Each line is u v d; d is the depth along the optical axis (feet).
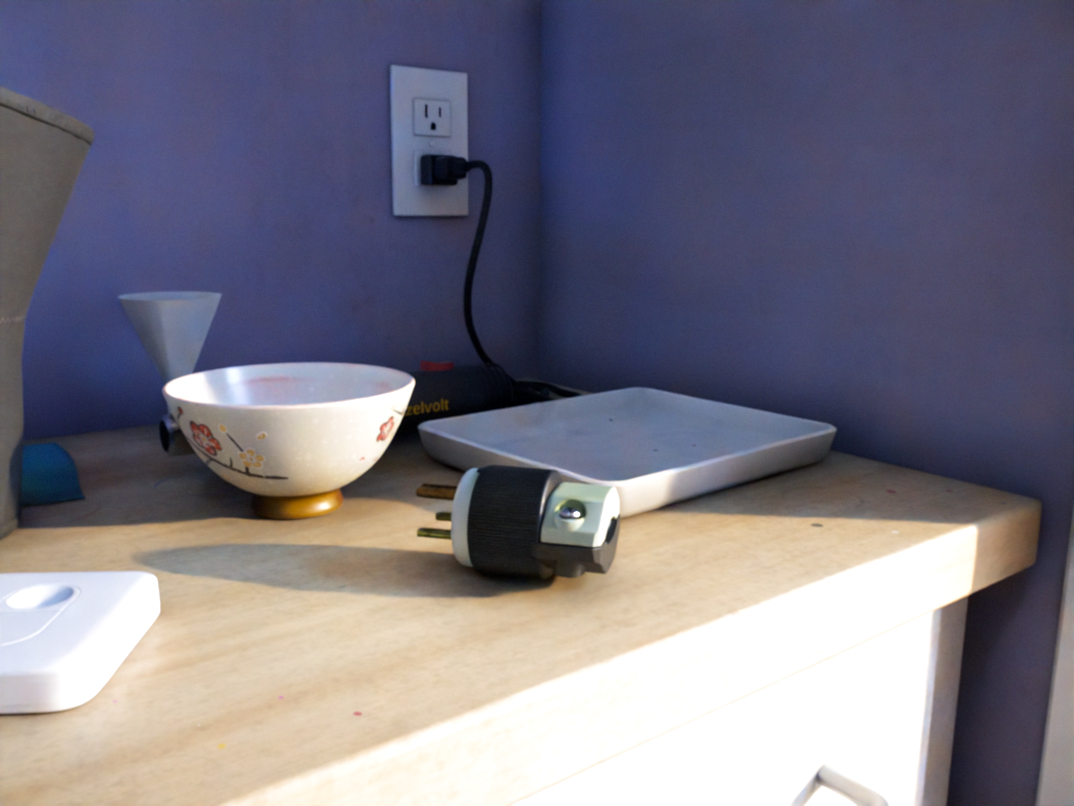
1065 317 1.636
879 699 1.492
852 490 1.695
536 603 1.198
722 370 2.271
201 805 0.789
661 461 1.829
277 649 1.068
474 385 2.047
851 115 1.918
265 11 2.181
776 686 1.312
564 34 2.581
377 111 2.391
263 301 2.291
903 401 1.900
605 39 2.457
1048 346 1.665
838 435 2.032
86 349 2.065
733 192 2.182
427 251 2.547
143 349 2.138
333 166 2.344
